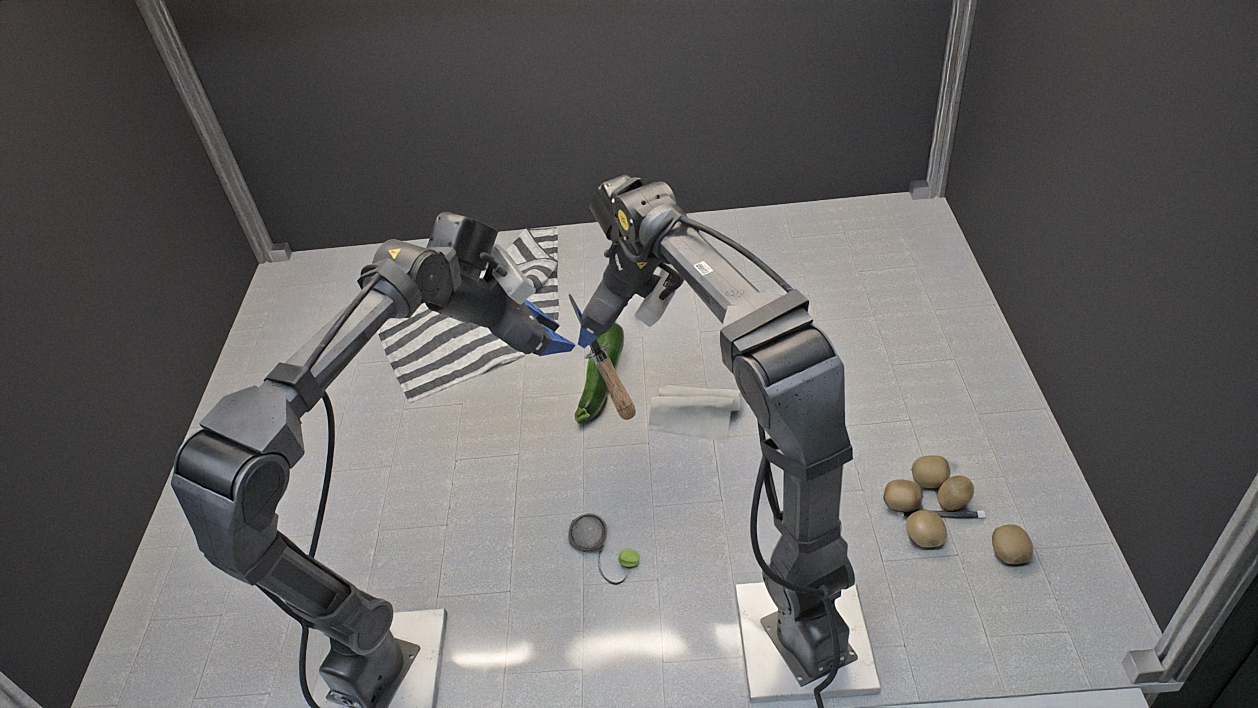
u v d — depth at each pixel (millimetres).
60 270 1191
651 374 1460
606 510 1275
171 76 1511
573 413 1415
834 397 841
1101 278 1139
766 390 820
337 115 1602
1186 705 1675
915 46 1549
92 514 1210
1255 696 1528
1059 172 1229
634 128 1638
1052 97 1229
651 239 970
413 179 1696
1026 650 1072
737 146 1670
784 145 1672
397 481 1349
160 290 1423
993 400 1353
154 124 1450
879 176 1724
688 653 1109
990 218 1498
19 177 1130
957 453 1289
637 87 1584
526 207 1746
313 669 1142
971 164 1564
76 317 1214
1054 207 1254
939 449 1297
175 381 1442
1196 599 943
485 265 1042
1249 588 897
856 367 1428
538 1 1476
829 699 1052
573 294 1623
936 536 1159
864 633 1091
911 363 1423
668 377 1452
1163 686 1034
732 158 1687
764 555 1199
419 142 1643
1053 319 1291
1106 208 1110
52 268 1175
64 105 1230
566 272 1671
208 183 1608
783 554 965
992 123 1452
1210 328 920
